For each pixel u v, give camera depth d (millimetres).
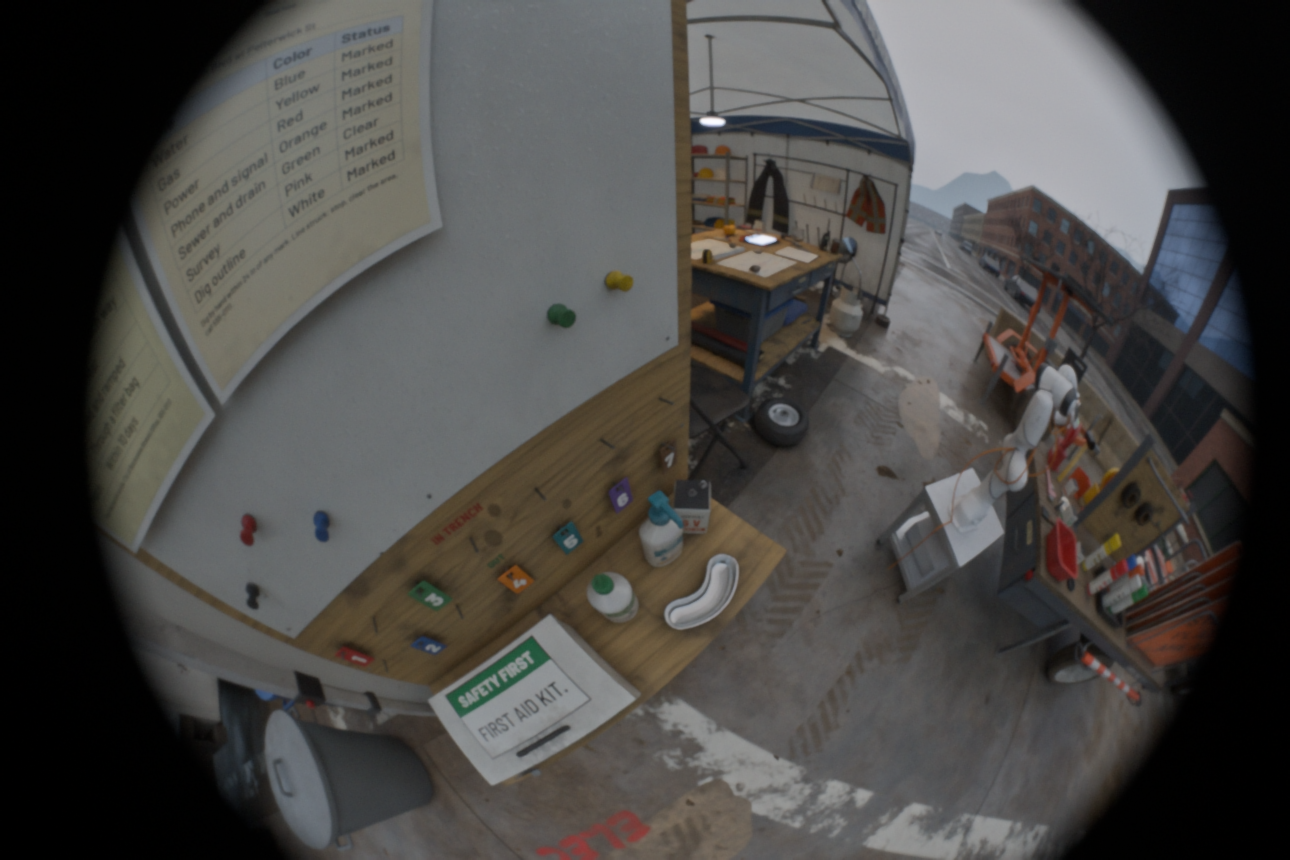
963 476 977
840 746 593
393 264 138
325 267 84
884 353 2502
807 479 1604
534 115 141
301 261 64
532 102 130
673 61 164
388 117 53
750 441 1803
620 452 478
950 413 1930
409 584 255
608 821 384
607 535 573
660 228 315
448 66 55
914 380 2224
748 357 1630
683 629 491
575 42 98
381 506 204
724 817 405
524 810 349
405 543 240
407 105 57
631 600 454
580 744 309
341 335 125
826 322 2850
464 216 163
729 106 2330
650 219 298
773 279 1347
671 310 404
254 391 61
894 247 2506
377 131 55
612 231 275
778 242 1924
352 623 176
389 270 138
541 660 356
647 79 170
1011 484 569
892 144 1657
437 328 196
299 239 54
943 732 420
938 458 1626
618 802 477
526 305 253
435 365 210
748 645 1035
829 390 2112
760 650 1013
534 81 114
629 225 285
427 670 313
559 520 442
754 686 897
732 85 1789
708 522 650
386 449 195
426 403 216
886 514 1402
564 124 165
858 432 1825
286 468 101
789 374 2236
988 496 715
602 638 476
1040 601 399
